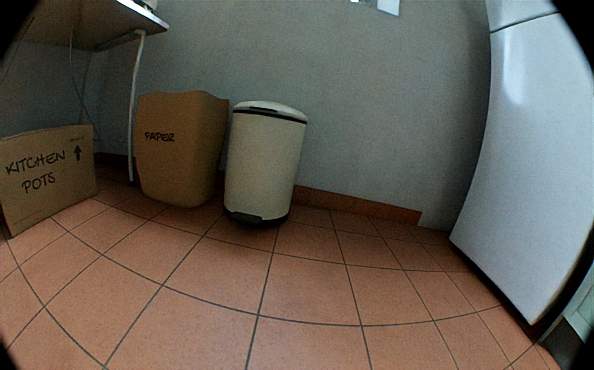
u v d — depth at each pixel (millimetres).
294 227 636
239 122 499
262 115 472
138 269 301
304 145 771
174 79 673
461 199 809
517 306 239
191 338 217
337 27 577
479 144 693
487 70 530
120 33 388
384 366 214
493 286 409
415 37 550
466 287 415
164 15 529
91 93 586
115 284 242
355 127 732
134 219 452
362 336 277
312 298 358
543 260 198
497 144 430
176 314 247
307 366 216
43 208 248
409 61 602
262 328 271
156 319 222
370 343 262
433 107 665
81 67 431
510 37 217
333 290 389
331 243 581
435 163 757
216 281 347
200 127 500
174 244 414
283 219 643
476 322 276
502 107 379
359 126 730
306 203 850
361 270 472
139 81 664
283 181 572
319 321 304
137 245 363
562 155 150
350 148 765
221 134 648
